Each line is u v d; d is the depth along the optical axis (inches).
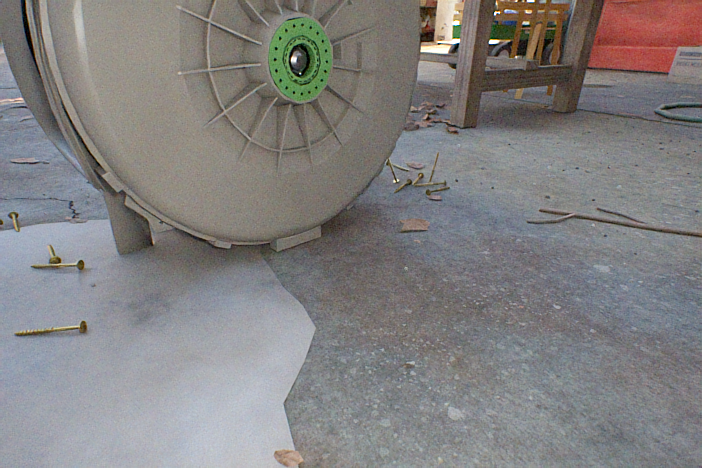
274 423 14.50
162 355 17.40
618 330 19.36
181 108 18.78
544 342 18.53
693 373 17.06
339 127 25.35
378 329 19.16
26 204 31.89
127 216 24.46
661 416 15.16
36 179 36.92
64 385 15.97
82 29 15.64
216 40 19.30
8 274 22.90
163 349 17.72
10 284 22.04
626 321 19.96
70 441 13.87
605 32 133.83
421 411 15.12
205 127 19.72
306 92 22.01
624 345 18.45
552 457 13.62
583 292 22.08
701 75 99.48
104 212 30.73
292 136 23.71
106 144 17.52
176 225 21.36
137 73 17.23
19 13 22.56
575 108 68.88
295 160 23.95
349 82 24.93
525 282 22.87
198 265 23.90
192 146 19.67
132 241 25.13
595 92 90.08
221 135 20.52
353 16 23.44
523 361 17.46
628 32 128.64
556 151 47.26
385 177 38.65
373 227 28.94
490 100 80.11
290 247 26.19
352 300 21.17
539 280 23.07
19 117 60.08
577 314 20.38
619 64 131.97
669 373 17.03
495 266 24.36
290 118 23.54
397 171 40.30
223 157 20.85
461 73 55.61
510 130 56.82
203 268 23.61
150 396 15.50
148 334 18.56
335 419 14.77
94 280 22.42
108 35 16.19
